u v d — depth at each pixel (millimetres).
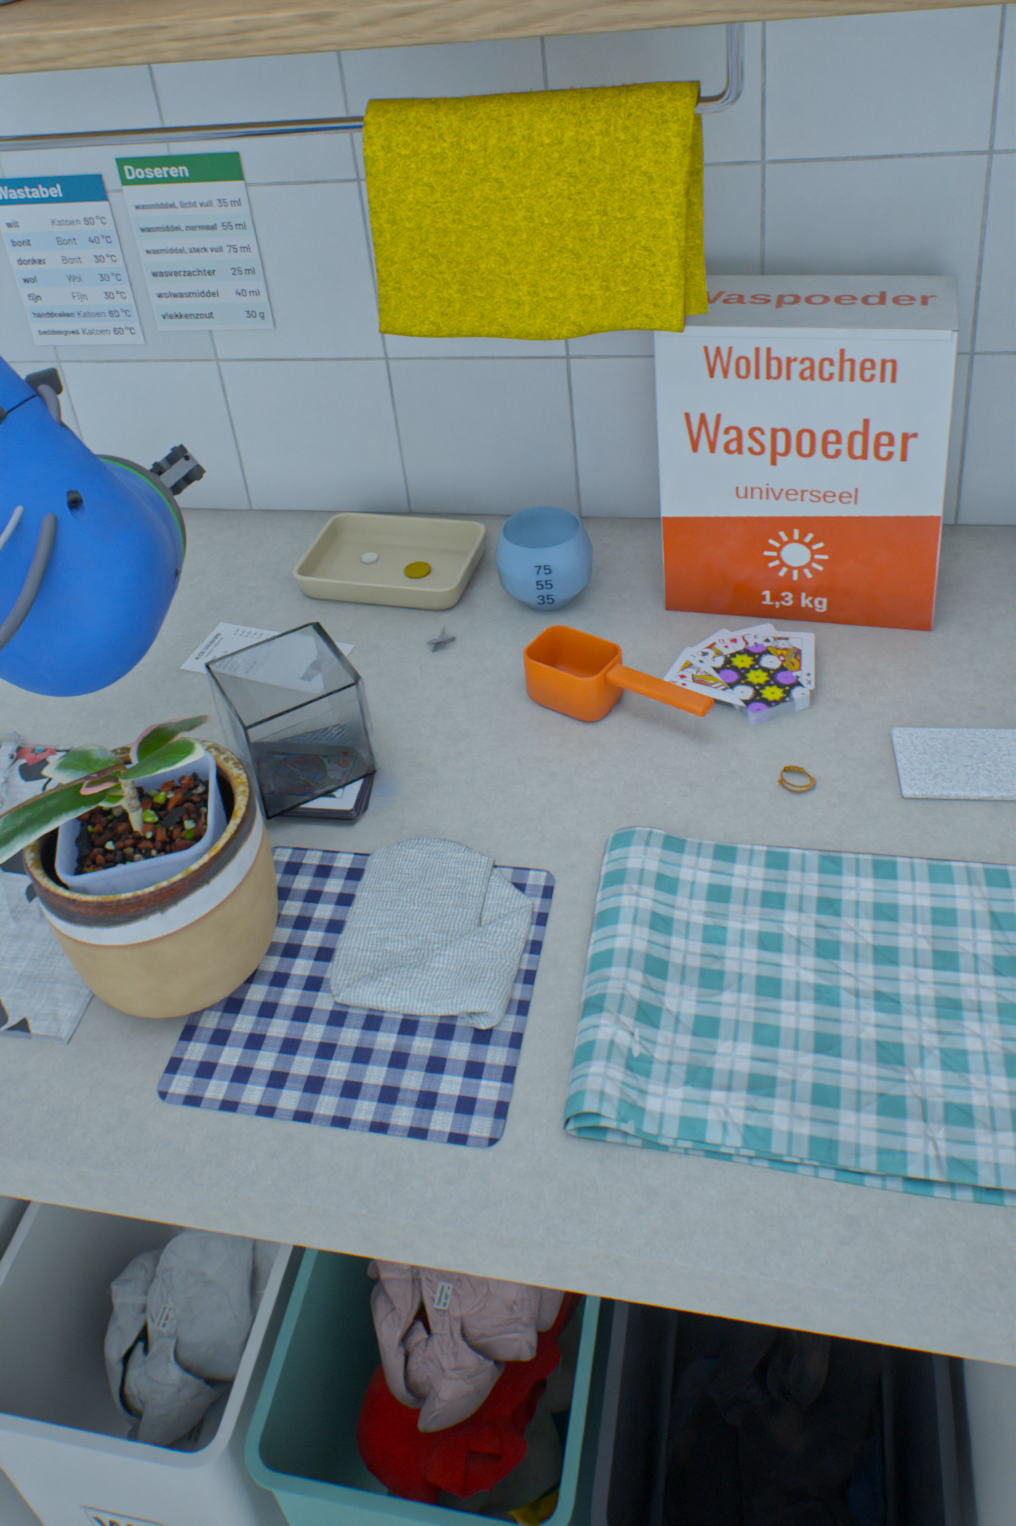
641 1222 602
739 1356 1102
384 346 1076
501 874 785
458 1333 1079
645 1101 642
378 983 715
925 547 903
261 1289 1213
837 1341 1128
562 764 865
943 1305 558
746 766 844
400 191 778
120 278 1096
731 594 970
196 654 1015
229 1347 1168
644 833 787
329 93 974
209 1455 989
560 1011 704
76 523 581
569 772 858
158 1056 709
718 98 723
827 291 887
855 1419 1075
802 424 881
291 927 773
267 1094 680
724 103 722
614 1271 599
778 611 965
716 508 935
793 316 860
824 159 920
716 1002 691
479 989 700
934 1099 630
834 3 641
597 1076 645
